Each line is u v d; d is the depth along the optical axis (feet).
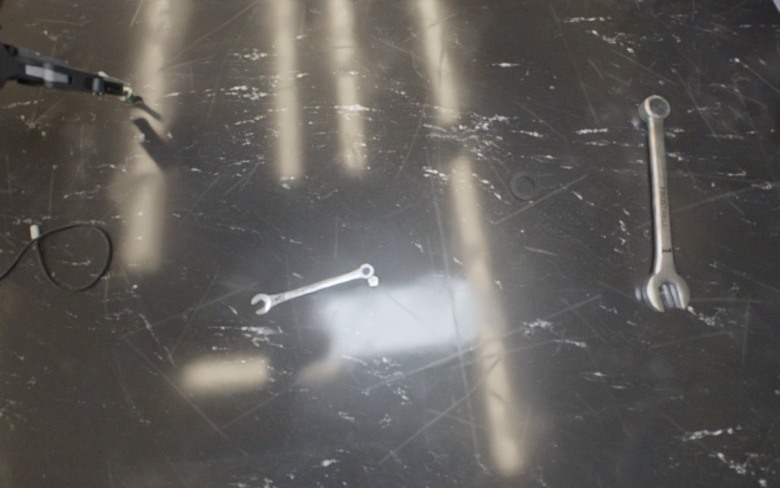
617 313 1.174
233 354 1.190
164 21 1.558
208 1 1.576
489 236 1.256
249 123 1.406
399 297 1.216
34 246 1.314
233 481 1.093
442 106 1.391
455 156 1.336
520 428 1.101
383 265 1.245
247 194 1.331
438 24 1.491
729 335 1.140
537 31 1.465
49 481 1.106
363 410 1.132
